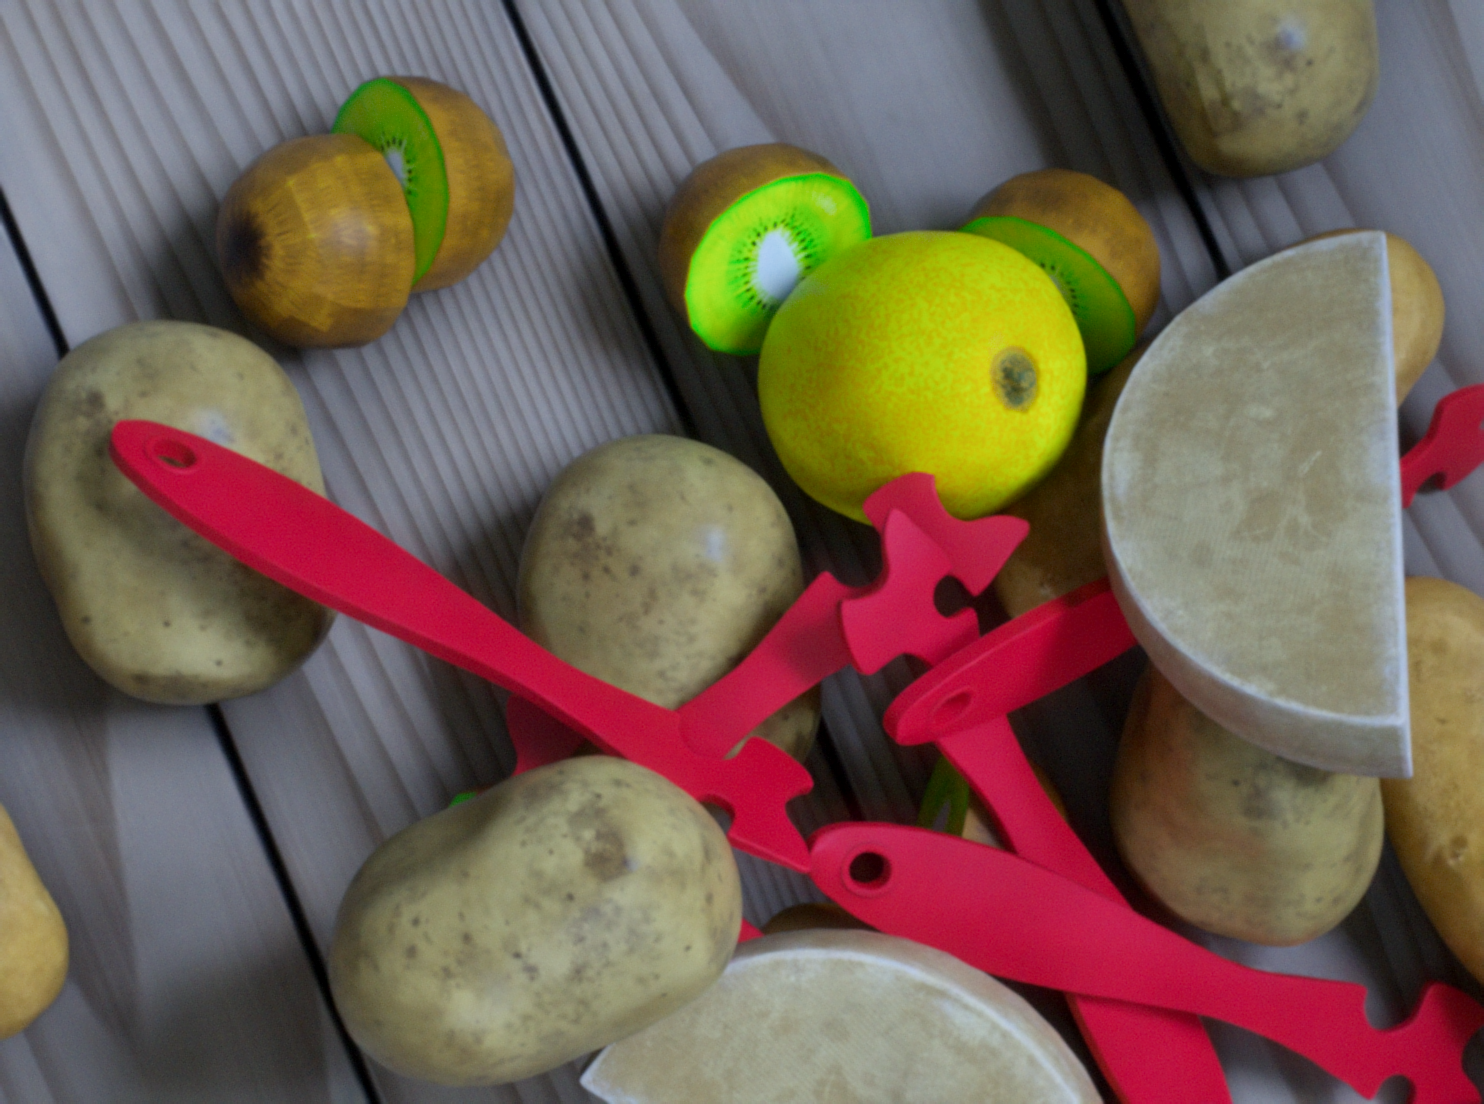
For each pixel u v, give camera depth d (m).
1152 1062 0.827
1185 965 0.816
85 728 0.872
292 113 0.884
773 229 0.834
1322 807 0.776
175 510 0.791
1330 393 0.776
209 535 0.789
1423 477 0.847
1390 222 0.871
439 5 0.885
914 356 0.788
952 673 0.772
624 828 0.730
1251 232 0.872
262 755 0.871
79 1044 0.866
